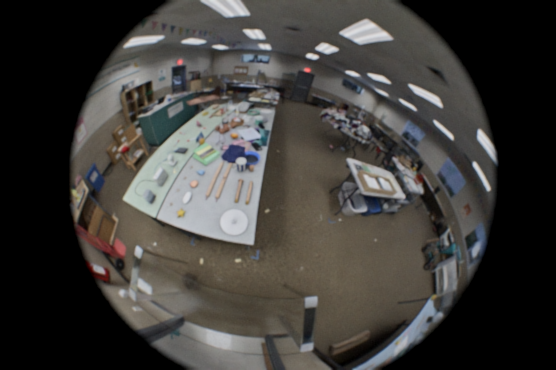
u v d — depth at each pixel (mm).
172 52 1445
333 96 6469
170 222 553
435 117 1521
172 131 2157
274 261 1183
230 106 2022
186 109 2428
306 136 3323
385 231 1715
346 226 1673
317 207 1811
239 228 677
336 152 3131
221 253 1096
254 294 875
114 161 984
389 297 799
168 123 1909
